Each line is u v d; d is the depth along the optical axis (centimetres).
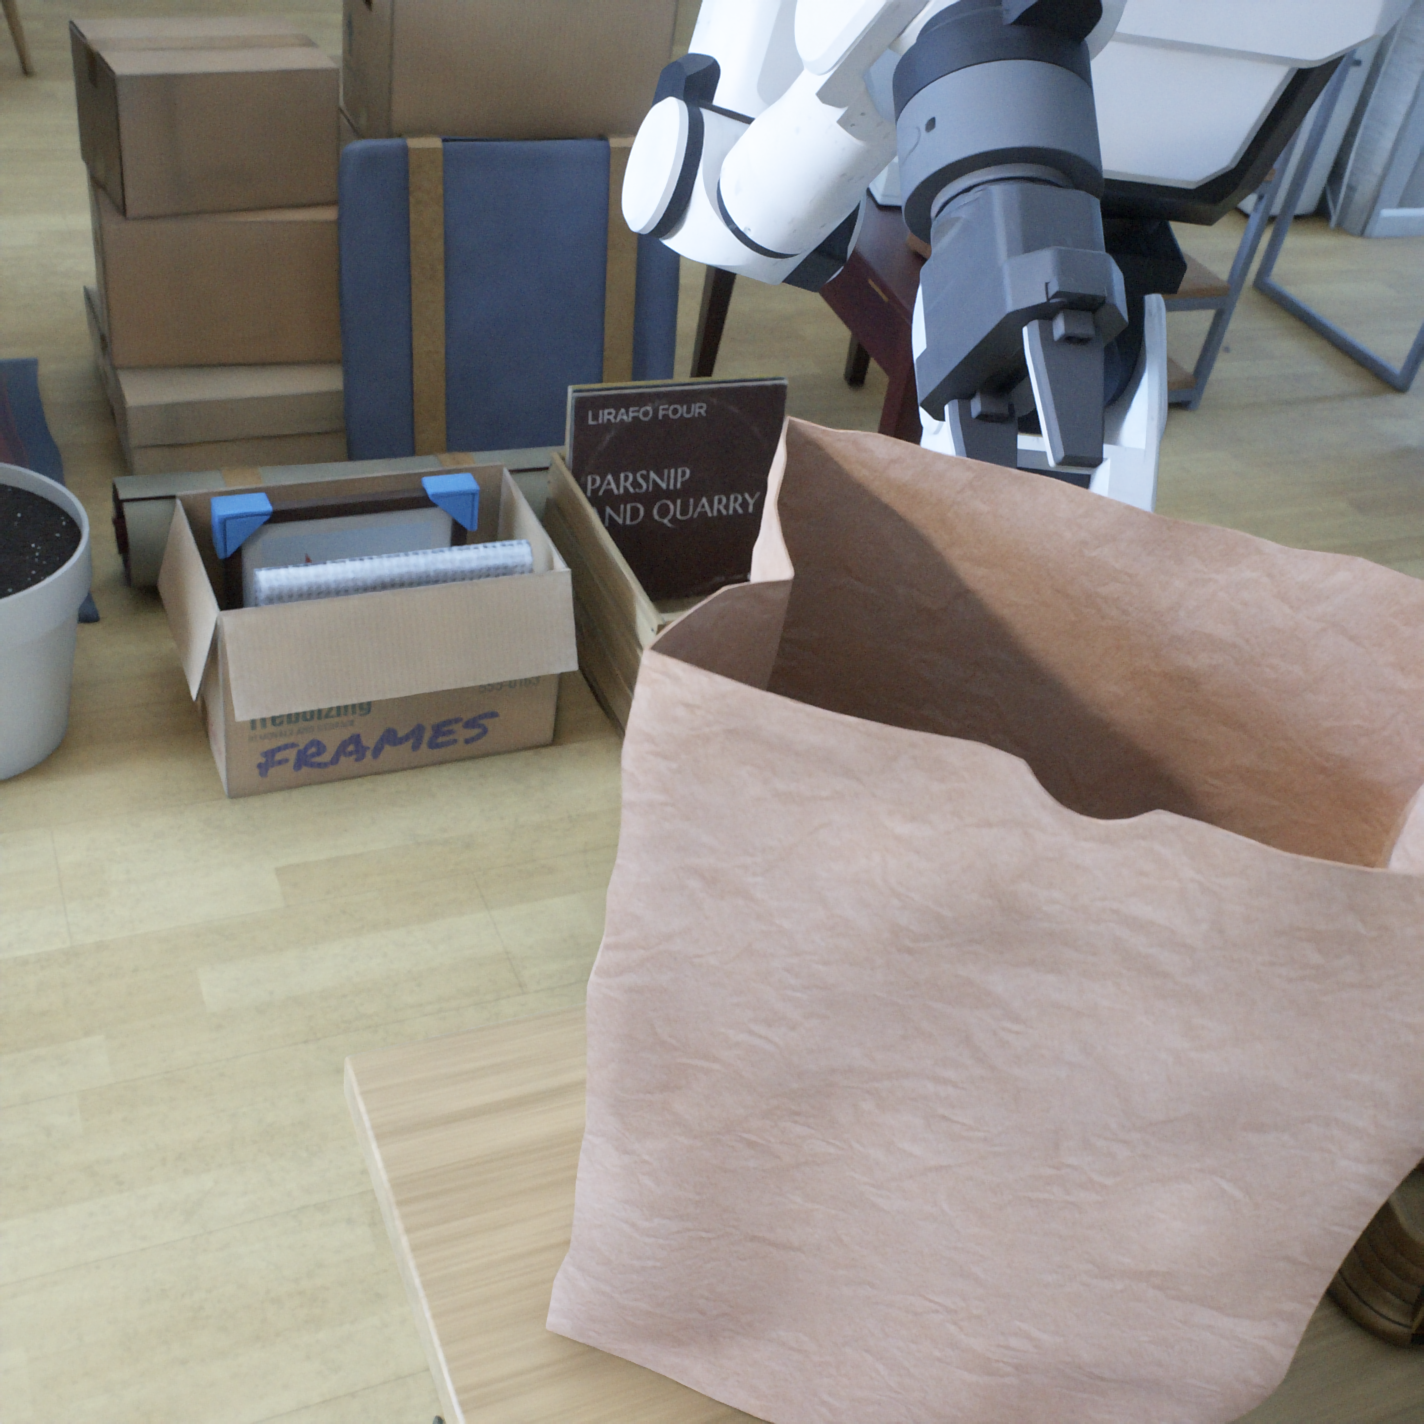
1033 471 122.1
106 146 225.6
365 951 179.4
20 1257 145.8
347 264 229.1
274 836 190.8
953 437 73.2
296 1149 158.7
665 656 45.6
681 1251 60.4
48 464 241.3
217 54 225.6
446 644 189.2
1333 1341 73.1
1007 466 73.1
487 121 233.5
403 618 186.4
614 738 213.9
